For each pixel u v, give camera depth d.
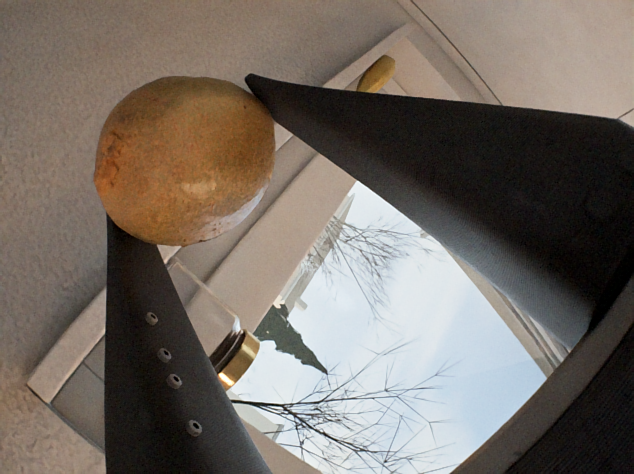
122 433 0.058
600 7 0.633
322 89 0.087
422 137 0.062
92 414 0.303
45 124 0.283
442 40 0.879
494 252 0.056
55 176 0.277
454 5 0.807
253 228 0.470
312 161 0.570
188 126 0.088
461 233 0.063
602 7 0.630
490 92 0.910
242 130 0.099
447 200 0.059
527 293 0.056
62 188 0.279
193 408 0.066
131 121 0.085
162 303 0.093
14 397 0.201
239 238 0.475
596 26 0.668
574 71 0.767
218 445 0.063
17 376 0.209
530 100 0.872
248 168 0.102
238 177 0.100
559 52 0.758
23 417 0.199
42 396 0.194
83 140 0.303
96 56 0.335
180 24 0.419
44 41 0.300
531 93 0.859
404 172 0.066
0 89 0.259
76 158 0.294
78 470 0.208
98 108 0.321
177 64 0.395
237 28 0.475
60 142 0.288
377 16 0.749
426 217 0.073
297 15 0.571
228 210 0.105
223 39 0.452
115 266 0.089
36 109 0.280
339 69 0.574
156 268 0.107
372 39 0.685
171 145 0.086
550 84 0.820
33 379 0.195
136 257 0.100
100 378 0.323
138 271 0.094
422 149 0.061
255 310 0.430
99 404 0.311
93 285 0.271
